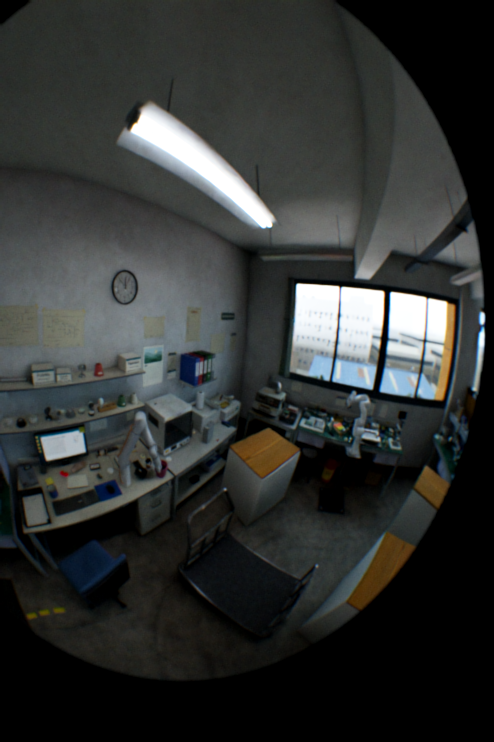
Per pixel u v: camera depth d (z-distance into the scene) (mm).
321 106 492
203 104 744
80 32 214
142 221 1998
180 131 574
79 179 1436
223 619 463
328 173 978
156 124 550
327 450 2316
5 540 376
